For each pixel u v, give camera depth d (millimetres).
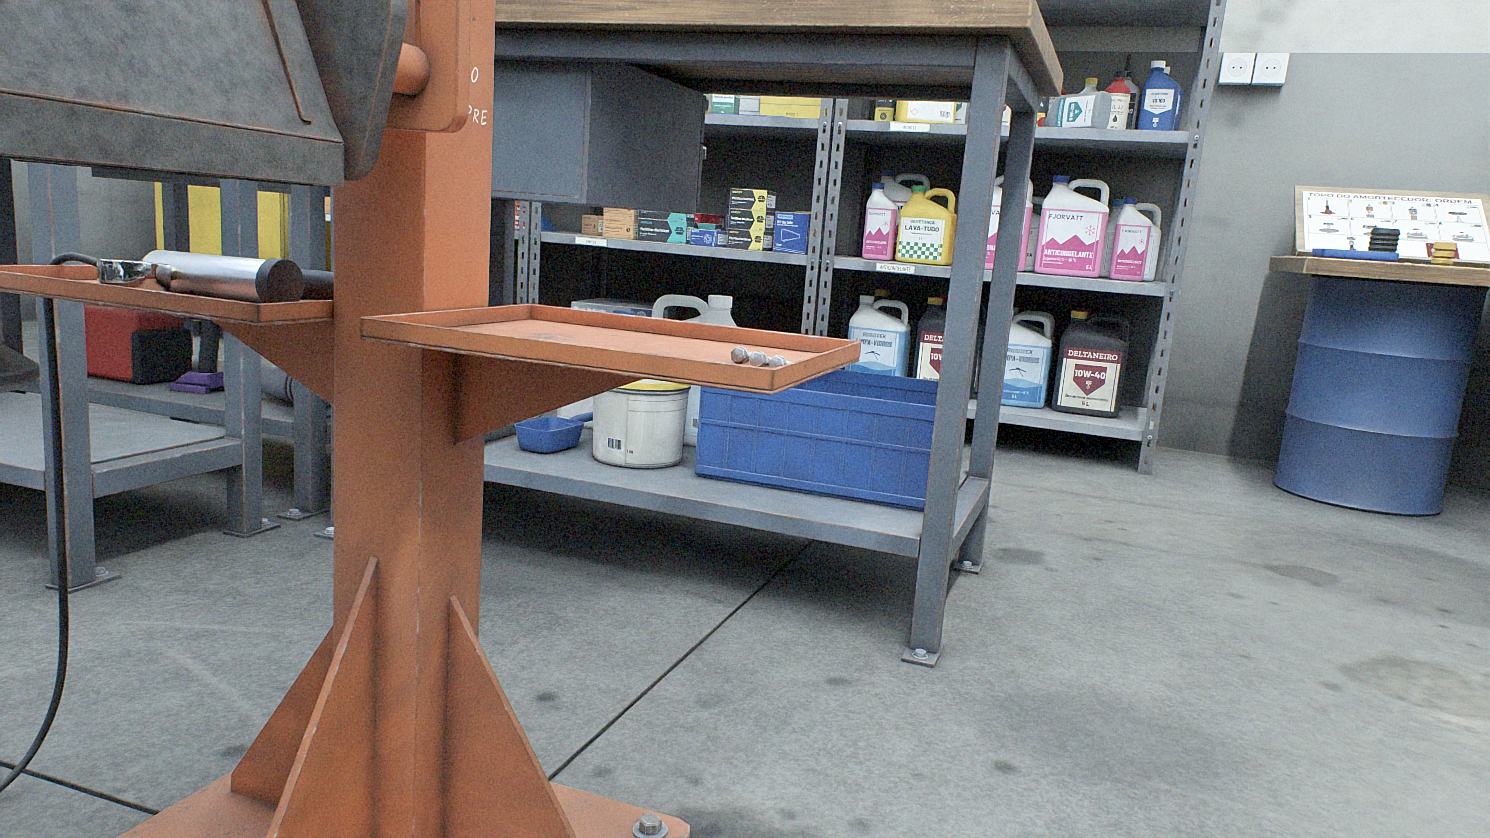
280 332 904
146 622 1404
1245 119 3059
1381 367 2548
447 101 680
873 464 1614
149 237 4469
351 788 860
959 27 1300
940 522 1448
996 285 1816
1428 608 1889
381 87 591
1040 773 1183
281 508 1944
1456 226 2707
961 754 1211
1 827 953
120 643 1337
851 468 1627
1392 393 2545
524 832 893
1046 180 3272
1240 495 2679
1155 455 3127
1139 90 3045
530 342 687
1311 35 2972
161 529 1779
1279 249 3078
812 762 1166
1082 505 2441
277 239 3786
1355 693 1483
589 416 1928
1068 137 2786
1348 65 2953
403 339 722
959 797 1118
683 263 3741
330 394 895
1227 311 3151
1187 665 1532
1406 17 2891
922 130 2913
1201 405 3215
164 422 1811
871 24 1335
